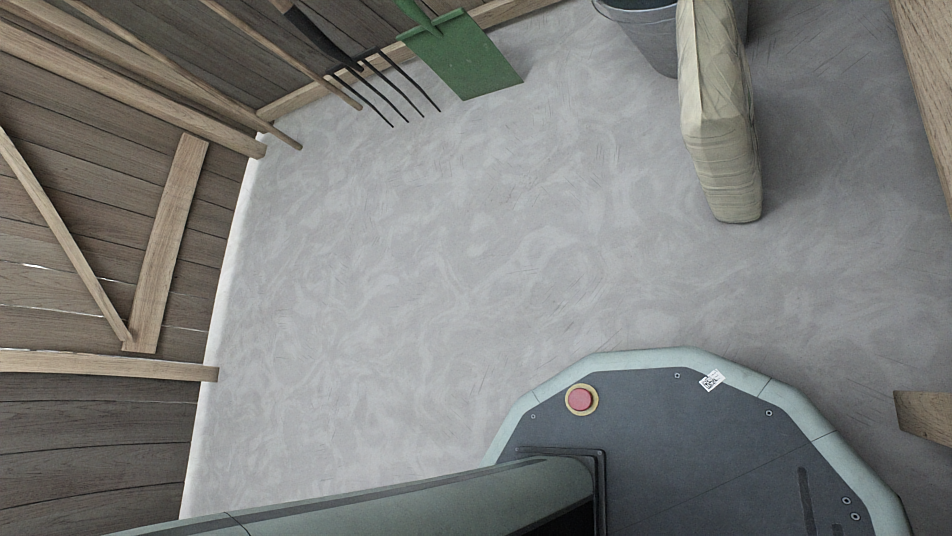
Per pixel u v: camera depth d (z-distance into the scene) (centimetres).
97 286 129.7
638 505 54.2
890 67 72.2
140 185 147.1
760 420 49.8
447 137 126.8
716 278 79.6
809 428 46.9
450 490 37.9
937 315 60.7
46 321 122.1
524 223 105.3
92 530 125.2
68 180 129.6
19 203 119.8
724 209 73.9
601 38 108.1
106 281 135.9
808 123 77.3
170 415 147.0
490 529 37.1
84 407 127.1
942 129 52.5
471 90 123.0
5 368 110.3
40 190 120.1
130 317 139.4
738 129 51.4
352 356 122.9
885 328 63.5
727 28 54.0
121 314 138.5
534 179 107.2
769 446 48.5
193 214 162.1
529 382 93.7
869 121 71.8
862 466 43.9
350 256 134.6
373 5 124.1
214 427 151.0
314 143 164.1
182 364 147.6
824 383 65.9
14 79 121.7
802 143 77.0
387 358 116.0
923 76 55.0
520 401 67.6
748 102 65.2
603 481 56.8
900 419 58.4
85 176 133.4
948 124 52.3
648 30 77.8
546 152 107.5
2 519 111.9
